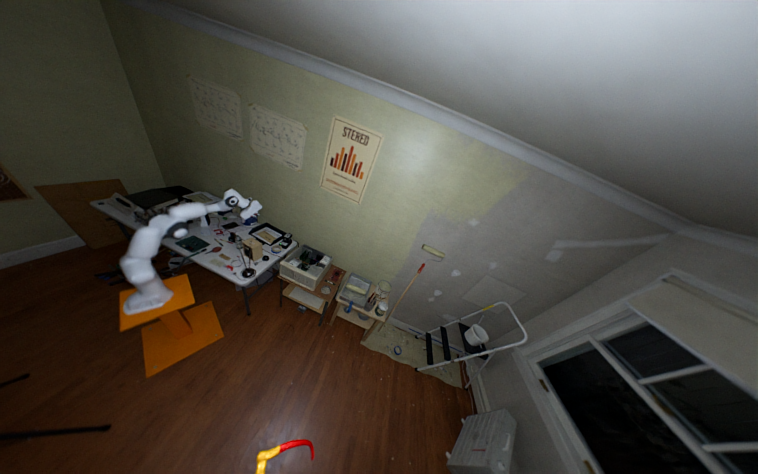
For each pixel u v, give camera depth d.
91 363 1.072
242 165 1.621
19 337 1.037
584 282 1.311
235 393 1.222
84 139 1.399
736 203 0.546
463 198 1.252
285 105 1.247
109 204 1.379
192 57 1.237
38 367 0.977
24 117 1.127
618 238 1.100
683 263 0.927
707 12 0.196
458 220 1.344
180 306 1.086
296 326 1.794
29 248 1.349
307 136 1.323
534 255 1.315
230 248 1.494
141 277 0.858
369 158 1.287
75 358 1.061
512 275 1.452
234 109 1.360
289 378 1.414
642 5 0.217
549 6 0.268
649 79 0.305
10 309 1.115
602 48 0.293
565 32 0.296
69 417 0.889
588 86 0.386
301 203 1.662
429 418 1.516
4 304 1.122
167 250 1.934
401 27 0.469
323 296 1.553
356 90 1.089
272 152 1.468
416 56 0.582
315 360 1.597
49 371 0.982
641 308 0.984
